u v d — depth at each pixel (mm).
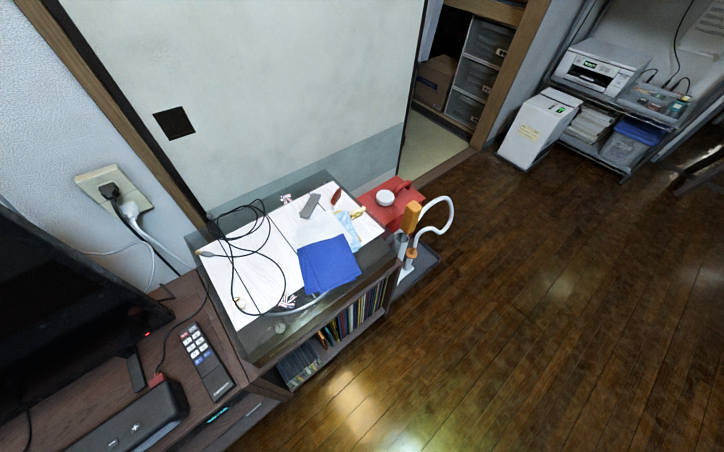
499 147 1934
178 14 470
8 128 413
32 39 376
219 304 677
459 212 1518
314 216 697
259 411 858
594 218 1534
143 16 444
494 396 962
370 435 878
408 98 1032
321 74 726
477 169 1766
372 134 1030
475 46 1781
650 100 1573
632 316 1174
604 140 2052
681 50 1569
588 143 1807
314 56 681
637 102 1562
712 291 1269
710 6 1424
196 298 684
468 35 1746
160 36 473
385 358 1026
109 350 527
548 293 1226
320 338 894
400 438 877
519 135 1672
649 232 1485
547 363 1039
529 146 1657
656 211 1591
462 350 1056
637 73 1572
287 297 553
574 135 1855
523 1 1479
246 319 525
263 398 727
